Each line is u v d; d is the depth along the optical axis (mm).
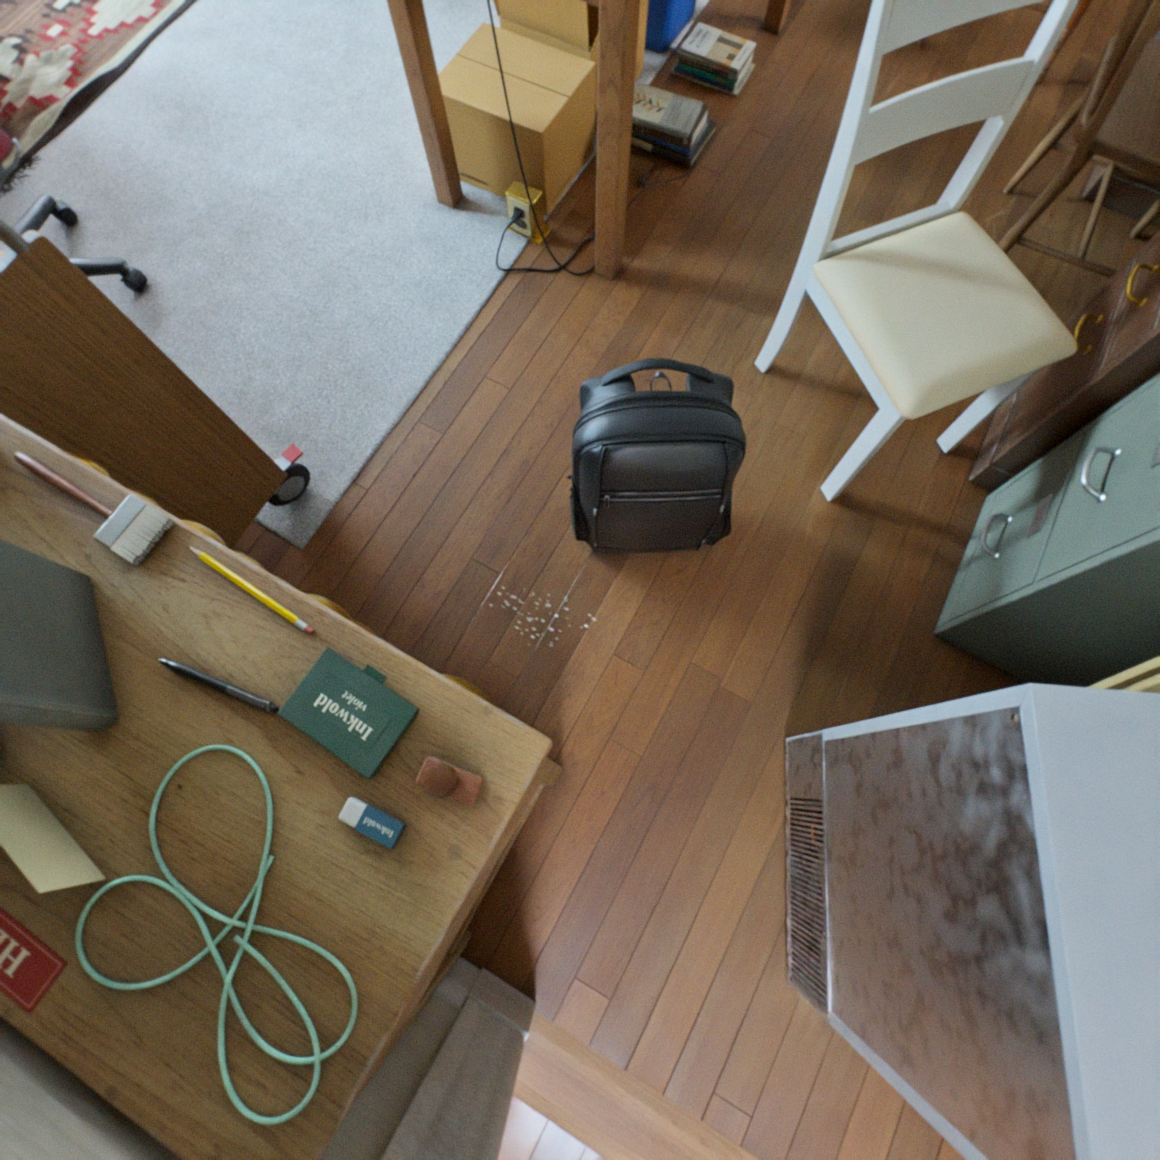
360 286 1856
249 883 588
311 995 559
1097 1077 539
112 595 676
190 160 2017
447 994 1151
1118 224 1916
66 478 720
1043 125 2045
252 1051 547
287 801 610
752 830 1395
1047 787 612
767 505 1636
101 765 622
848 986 1007
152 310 1836
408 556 1600
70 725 591
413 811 607
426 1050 945
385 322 1815
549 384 1756
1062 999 568
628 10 1208
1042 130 2038
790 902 1309
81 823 605
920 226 1353
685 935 1332
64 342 906
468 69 1759
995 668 1501
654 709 1479
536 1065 1258
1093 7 2219
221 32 2202
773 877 1365
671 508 1288
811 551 1596
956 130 2041
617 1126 1226
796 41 2175
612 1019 1285
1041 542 1241
